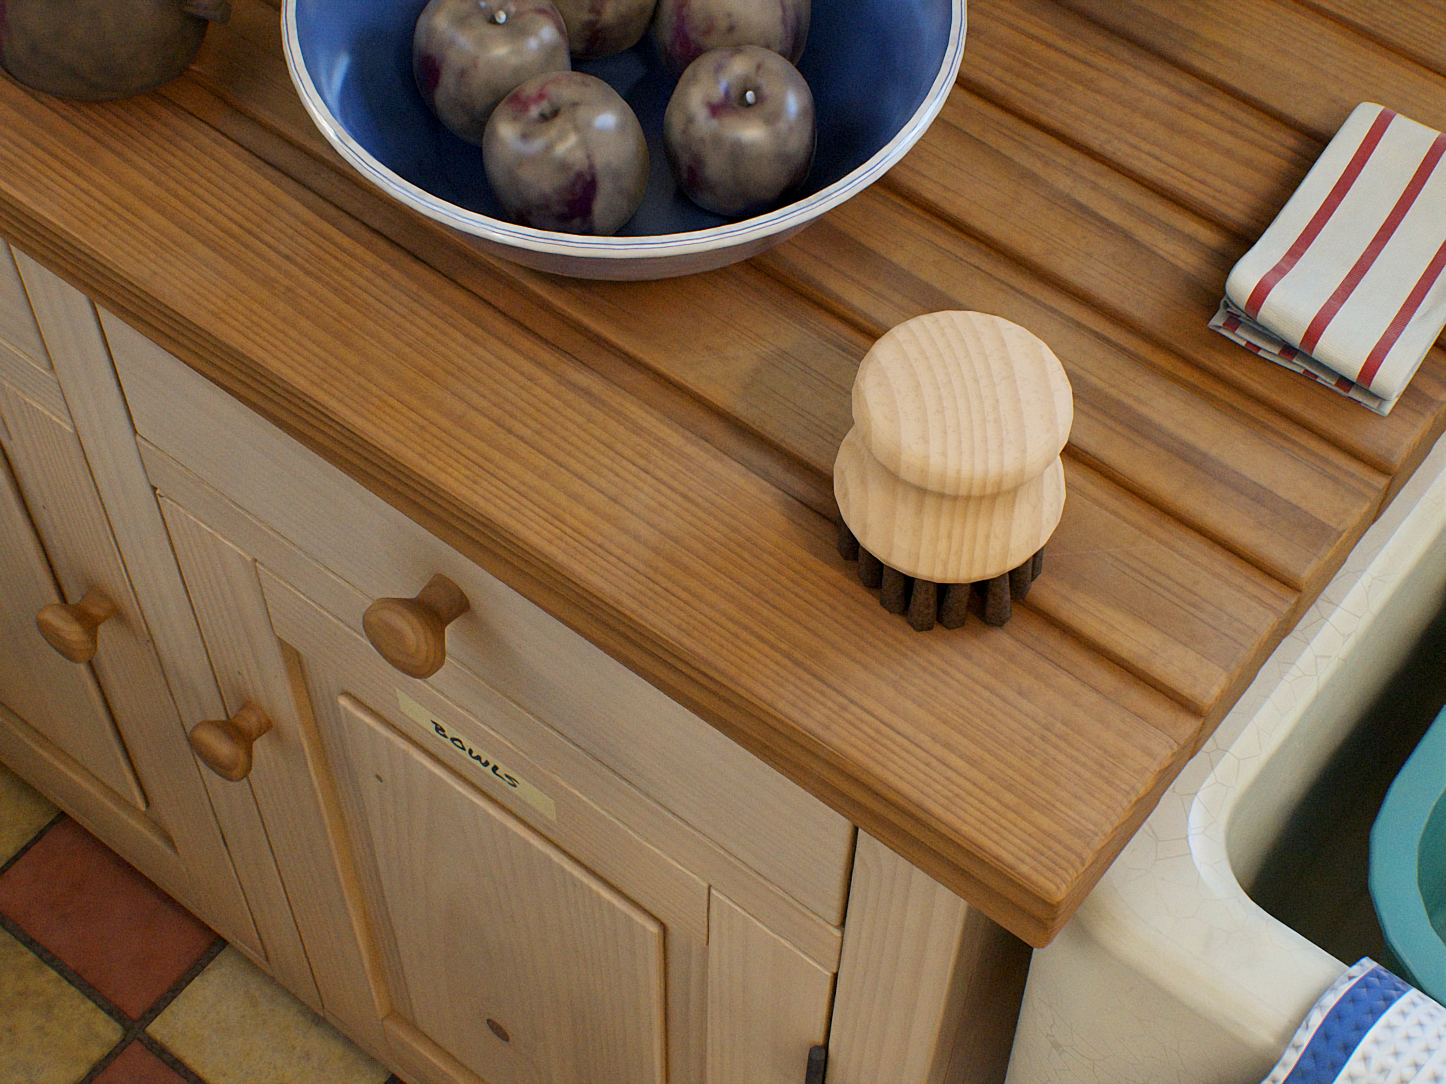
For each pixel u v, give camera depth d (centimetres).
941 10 73.2
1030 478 62.0
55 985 156.4
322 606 95.6
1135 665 67.1
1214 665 67.0
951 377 62.9
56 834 162.6
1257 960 65.8
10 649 135.3
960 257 76.1
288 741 111.1
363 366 72.5
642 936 98.5
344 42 74.5
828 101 78.0
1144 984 66.9
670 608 67.8
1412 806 76.4
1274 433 72.4
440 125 77.8
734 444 71.7
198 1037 154.5
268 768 116.5
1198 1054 67.9
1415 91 80.1
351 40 74.9
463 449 70.8
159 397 90.6
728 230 67.3
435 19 73.5
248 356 72.9
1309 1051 63.9
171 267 74.6
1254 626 67.8
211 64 79.7
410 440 71.0
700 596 68.0
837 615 67.7
